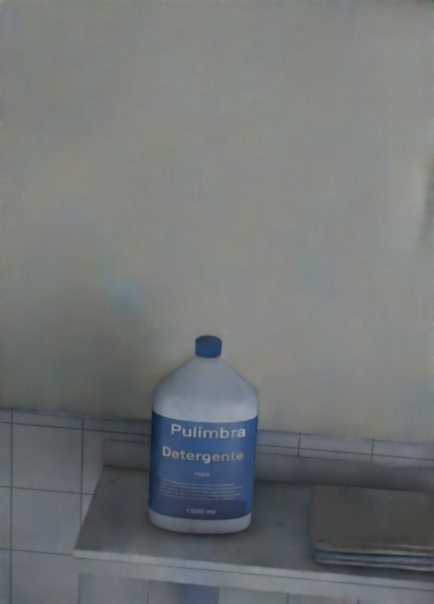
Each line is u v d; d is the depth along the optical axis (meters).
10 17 2.147
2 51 2.164
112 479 2.310
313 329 2.257
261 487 2.309
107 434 2.334
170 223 2.224
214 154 2.185
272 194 2.196
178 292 2.258
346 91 2.138
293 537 2.183
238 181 2.194
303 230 2.209
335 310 2.245
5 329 2.302
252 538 2.175
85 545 2.138
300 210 2.200
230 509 2.168
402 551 2.113
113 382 2.314
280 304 2.249
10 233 2.252
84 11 2.135
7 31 2.154
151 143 2.188
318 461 2.311
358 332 2.252
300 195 2.193
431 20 2.096
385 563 2.119
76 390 2.324
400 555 2.122
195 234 2.226
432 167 2.162
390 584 2.100
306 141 2.166
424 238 2.197
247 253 2.228
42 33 2.151
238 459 2.145
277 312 2.254
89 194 2.221
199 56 2.141
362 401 2.287
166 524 2.179
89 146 2.198
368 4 2.096
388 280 2.222
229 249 2.229
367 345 2.258
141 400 2.320
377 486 2.316
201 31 2.129
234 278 2.243
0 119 2.197
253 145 2.175
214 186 2.200
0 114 2.194
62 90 2.175
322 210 2.197
